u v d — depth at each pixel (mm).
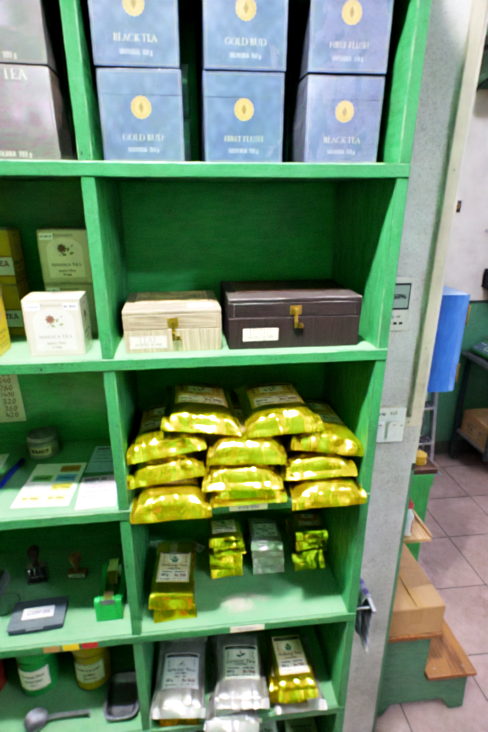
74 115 589
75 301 692
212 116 628
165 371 1006
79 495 848
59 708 1060
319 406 934
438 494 2982
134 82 604
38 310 690
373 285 760
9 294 801
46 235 774
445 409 3317
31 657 1041
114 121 617
